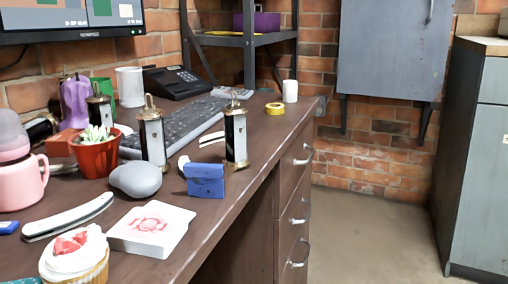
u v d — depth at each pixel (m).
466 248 1.380
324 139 2.138
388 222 1.847
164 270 0.365
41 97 0.845
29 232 0.402
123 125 0.788
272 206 0.830
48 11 0.764
